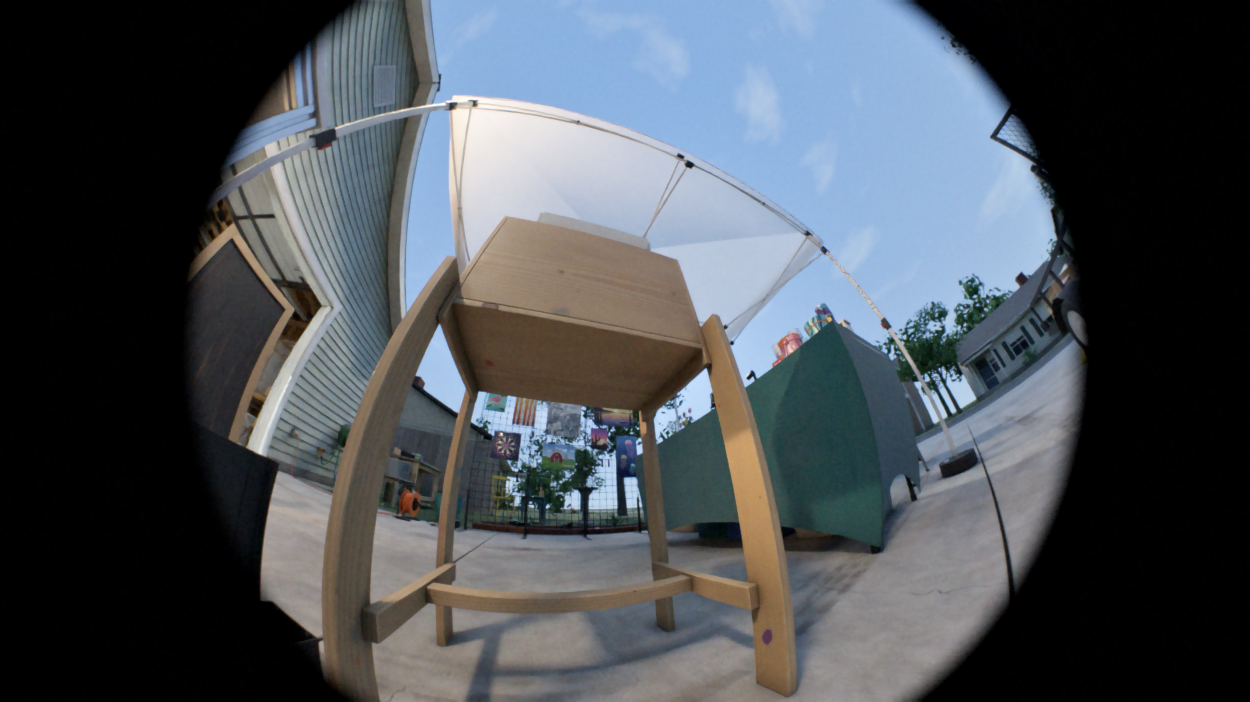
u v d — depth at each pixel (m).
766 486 0.267
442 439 4.861
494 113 0.966
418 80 1.496
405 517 1.479
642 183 1.546
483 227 1.620
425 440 4.645
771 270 2.163
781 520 0.704
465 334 0.355
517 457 2.283
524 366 0.444
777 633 0.157
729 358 0.385
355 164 1.386
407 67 1.160
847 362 0.599
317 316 1.612
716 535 1.420
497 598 0.206
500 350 0.398
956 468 0.529
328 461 1.671
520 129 1.106
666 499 1.453
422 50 1.076
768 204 1.599
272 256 1.097
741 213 1.720
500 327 0.351
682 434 1.414
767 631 0.169
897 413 0.681
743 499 0.290
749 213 1.710
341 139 0.995
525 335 0.371
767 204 1.600
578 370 0.467
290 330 2.156
